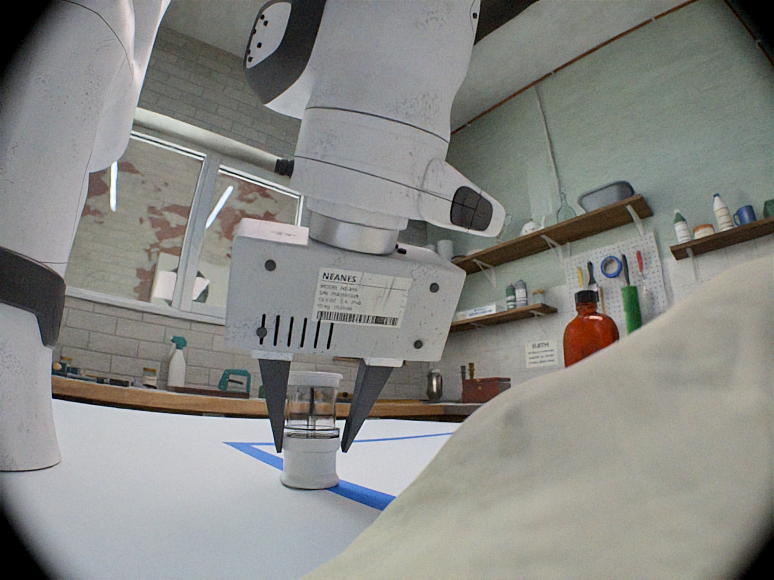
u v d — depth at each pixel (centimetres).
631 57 174.3
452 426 95.0
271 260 18.5
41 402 18.1
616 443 6.2
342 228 19.9
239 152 211.1
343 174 17.5
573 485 6.1
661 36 157.8
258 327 19.6
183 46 184.7
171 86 177.1
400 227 21.0
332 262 19.7
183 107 180.9
